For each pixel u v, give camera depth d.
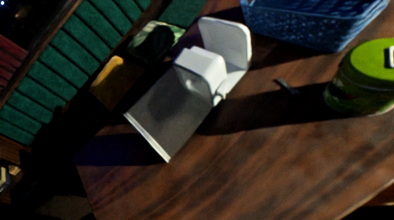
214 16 0.397
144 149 0.529
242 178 0.223
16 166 1.755
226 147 0.287
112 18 1.145
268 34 0.214
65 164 1.268
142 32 0.988
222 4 0.366
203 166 0.329
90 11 1.111
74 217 1.453
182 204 0.336
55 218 1.636
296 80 0.151
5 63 1.286
